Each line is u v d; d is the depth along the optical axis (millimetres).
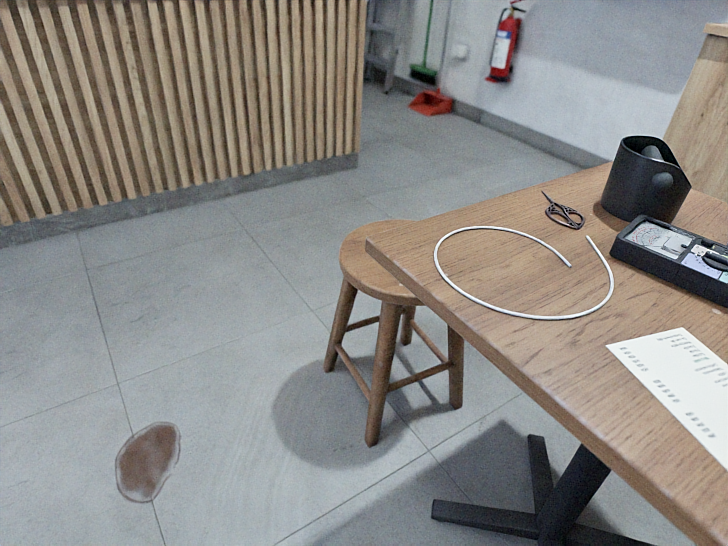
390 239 601
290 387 1243
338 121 2203
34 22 1409
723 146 1667
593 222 666
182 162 1890
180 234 1837
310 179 2305
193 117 1839
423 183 2328
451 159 2605
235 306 1501
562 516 840
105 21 1494
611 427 378
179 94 1745
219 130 1905
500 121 2990
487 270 555
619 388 413
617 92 2313
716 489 336
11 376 1223
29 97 1487
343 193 2196
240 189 2136
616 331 476
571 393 406
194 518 951
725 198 1712
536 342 457
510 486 1041
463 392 1257
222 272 1646
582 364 435
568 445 1134
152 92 1688
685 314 503
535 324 479
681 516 328
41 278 1569
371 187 2263
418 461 1083
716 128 1669
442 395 1245
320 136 2192
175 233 1842
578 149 2585
